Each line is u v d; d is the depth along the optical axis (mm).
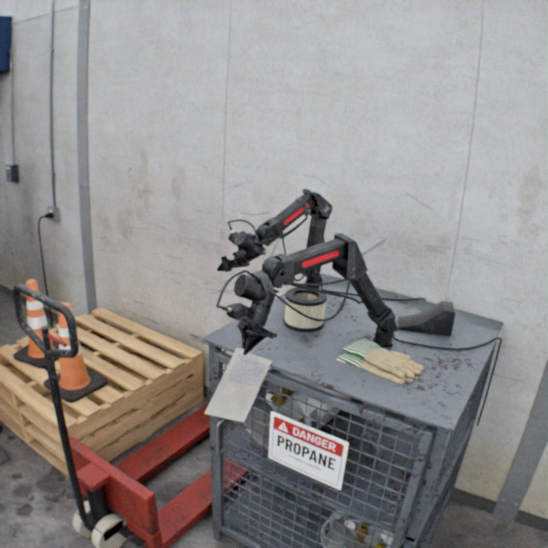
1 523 1943
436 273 2081
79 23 2828
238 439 1899
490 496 2213
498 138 1781
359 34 1950
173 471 2451
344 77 2047
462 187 1917
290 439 1582
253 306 1380
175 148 2675
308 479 1708
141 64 2644
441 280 2077
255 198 2480
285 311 1797
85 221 3296
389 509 1576
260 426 1877
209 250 2744
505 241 1880
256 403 1909
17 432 2552
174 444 2542
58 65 3056
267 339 1690
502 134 1767
